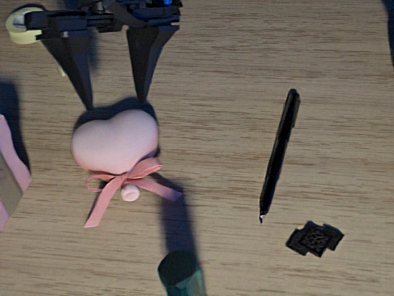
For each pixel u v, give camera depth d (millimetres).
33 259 612
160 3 851
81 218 638
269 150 671
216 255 594
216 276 579
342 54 758
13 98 767
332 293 556
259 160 664
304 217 611
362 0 821
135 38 649
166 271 460
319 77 736
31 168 690
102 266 599
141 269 592
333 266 574
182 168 668
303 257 583
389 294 550
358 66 741
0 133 606
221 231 611
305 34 789
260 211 615
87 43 573
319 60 755
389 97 703
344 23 795
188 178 658
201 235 610
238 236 605
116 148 629
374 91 712
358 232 594
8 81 789
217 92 737
